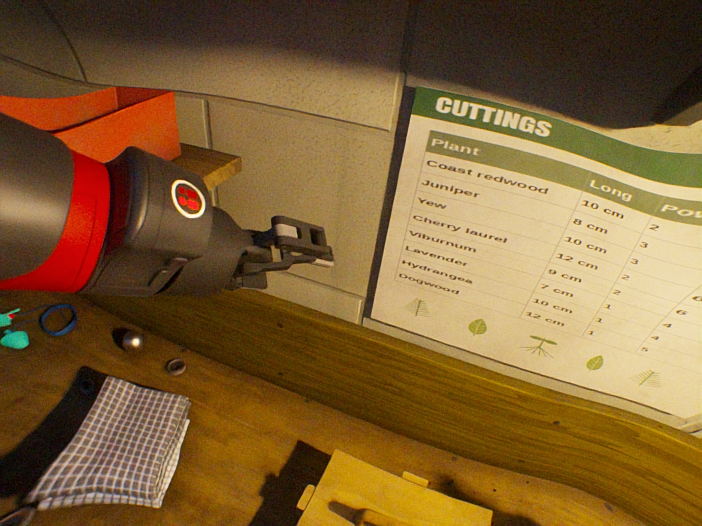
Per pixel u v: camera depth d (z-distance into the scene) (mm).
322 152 397
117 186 189
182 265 228
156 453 462
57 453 500
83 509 453
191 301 599
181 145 441
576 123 295
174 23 366
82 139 281
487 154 335
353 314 520
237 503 487
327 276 496
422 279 438
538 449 508
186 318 633
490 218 367
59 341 658
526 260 378
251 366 646
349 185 407
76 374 607
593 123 289
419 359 487
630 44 252
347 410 616
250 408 613
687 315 342
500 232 372
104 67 430
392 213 402
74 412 550
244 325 584
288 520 477
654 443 426
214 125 425
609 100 273
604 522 506
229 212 494
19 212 144
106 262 190
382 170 384
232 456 544
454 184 361
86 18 401
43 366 609
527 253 374
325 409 626
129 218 179
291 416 609
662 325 357
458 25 287
